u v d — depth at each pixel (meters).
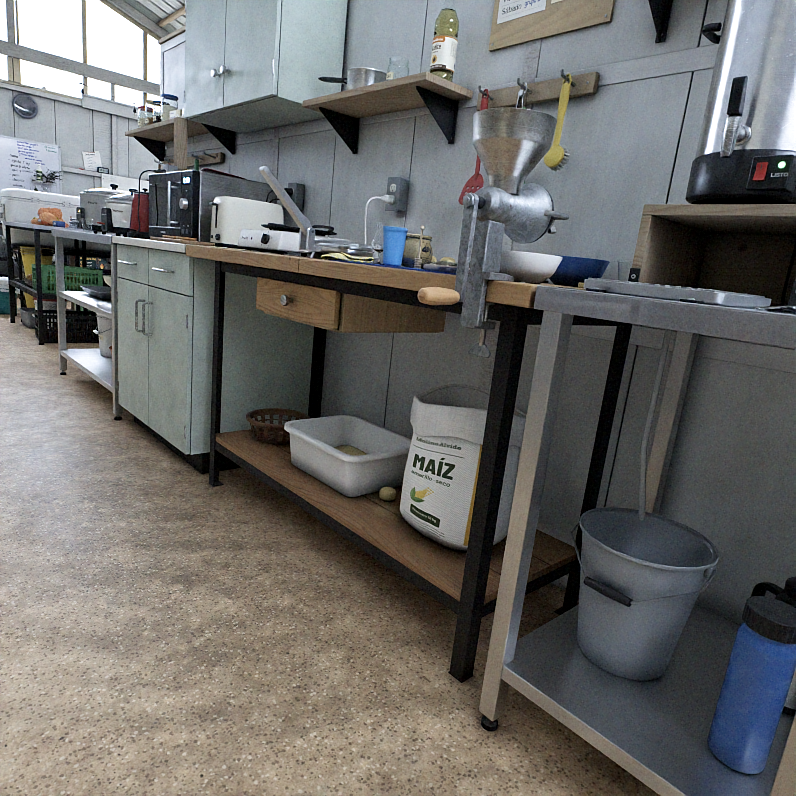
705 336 1.370
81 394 3.232
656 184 1.428
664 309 0.819
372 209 2.226
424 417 1.451
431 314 1.749
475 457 1.382
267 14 2.092
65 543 1.687
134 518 1.880
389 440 1.935
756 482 1.318
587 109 1.545
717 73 1.018
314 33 2.156
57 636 1.299
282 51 2.093
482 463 1.191
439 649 1.394
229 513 1.986
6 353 4.044
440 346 2.018
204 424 2.247
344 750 1.079
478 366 1.898
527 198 1.057
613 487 1.579
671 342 1.429
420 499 1.483
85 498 1.983
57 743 1.030
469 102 1.832
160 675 1.216
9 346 4.283
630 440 1.532
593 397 1.601
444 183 1.942
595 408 1.600
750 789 0.893
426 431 1.452
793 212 0.933
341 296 1.532
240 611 1.458
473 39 1.804
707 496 1.399
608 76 1.492
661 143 1.411
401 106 1.997
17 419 2.708
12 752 1.003
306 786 0.998
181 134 2.685
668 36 1.379
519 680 1.090
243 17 2.217
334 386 2.507
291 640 1.370
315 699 1.196
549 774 1.075
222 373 2.245
